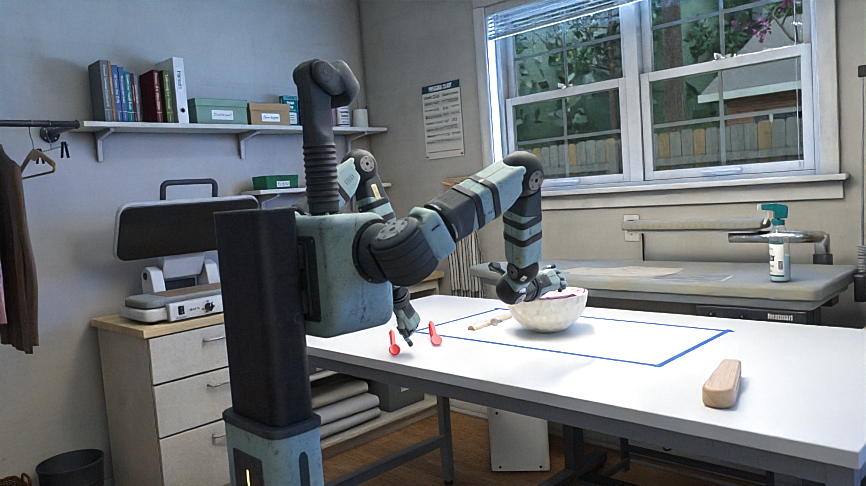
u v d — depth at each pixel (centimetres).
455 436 341.1
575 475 275.5
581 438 279.7
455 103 357.9
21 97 276.1
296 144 372.1
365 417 342.7
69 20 289.1
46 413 282.9
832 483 105.1
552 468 294.5
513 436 291.1
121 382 280.3
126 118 288.4
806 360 150.3
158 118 298.1
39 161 280.9
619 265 264.8
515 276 142.9
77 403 291.6
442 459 285.3
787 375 140.5
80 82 292.3
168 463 261.9
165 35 319.3
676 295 218.3
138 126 290.0
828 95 236.1
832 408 119.8
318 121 131.4
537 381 149.3
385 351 188.3
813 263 233.4
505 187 126.7
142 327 260.6
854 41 230.3
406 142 387.5
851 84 232.2
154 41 315.5
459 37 351.9
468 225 124.1
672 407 126.4
